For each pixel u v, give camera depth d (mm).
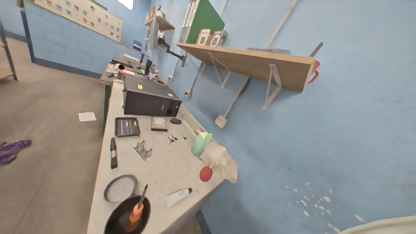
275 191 504
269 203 519
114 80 1006
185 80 1254
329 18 415
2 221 541
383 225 96
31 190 665
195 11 637
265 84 575
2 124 895
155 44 941
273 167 518
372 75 335
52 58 1942
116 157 360
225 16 840
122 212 245
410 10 299
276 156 512
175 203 323
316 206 403
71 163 871
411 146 284
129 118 571
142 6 3221
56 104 1315
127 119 565
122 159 373
